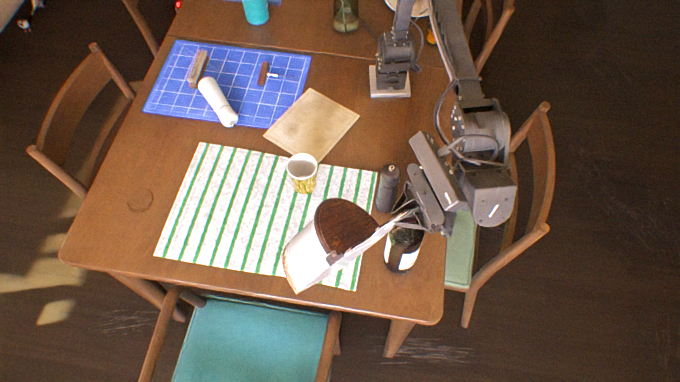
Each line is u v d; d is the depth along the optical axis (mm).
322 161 1284
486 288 1881
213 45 1498
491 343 1776
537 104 2344
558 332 1796
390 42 1212
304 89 1411
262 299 1861
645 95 2370
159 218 1200
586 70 2454
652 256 1946
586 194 2091
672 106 2335
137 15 1749
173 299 1196
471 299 1526
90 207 1216
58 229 2013
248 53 1481
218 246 1158
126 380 1715
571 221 2026
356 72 1444
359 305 1089
